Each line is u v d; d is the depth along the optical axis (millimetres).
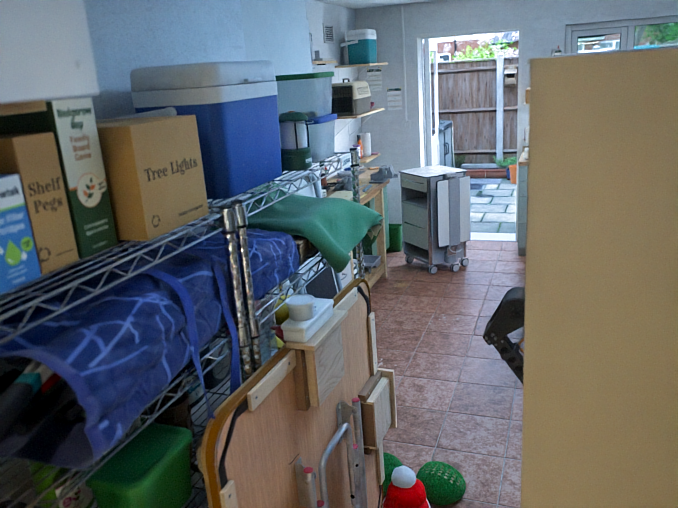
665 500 982
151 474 1111
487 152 9714
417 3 5755
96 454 848
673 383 923
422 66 6091
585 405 985
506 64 9265
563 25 5391
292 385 1474
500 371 3593
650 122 832
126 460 1162
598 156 869
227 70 1335
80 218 966
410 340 4081
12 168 861
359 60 5493
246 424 1276
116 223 1069
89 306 1004
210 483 1182
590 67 839
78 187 960
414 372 3654
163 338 1037
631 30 5346
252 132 1455
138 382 956
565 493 1045
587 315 941
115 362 914
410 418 3183
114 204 1058
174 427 1256
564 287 942
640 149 846
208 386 1684
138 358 959
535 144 896
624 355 938
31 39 719
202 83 1296
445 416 3182
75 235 966
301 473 1504
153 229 1066
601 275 916
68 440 938
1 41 681
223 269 1303
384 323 4380
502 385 3439
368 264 5222
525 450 1050
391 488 2401
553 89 865
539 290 958
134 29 1535
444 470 2558
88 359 880
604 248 903
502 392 3366
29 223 875
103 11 1431
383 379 2042
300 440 1529
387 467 2618
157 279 1116
